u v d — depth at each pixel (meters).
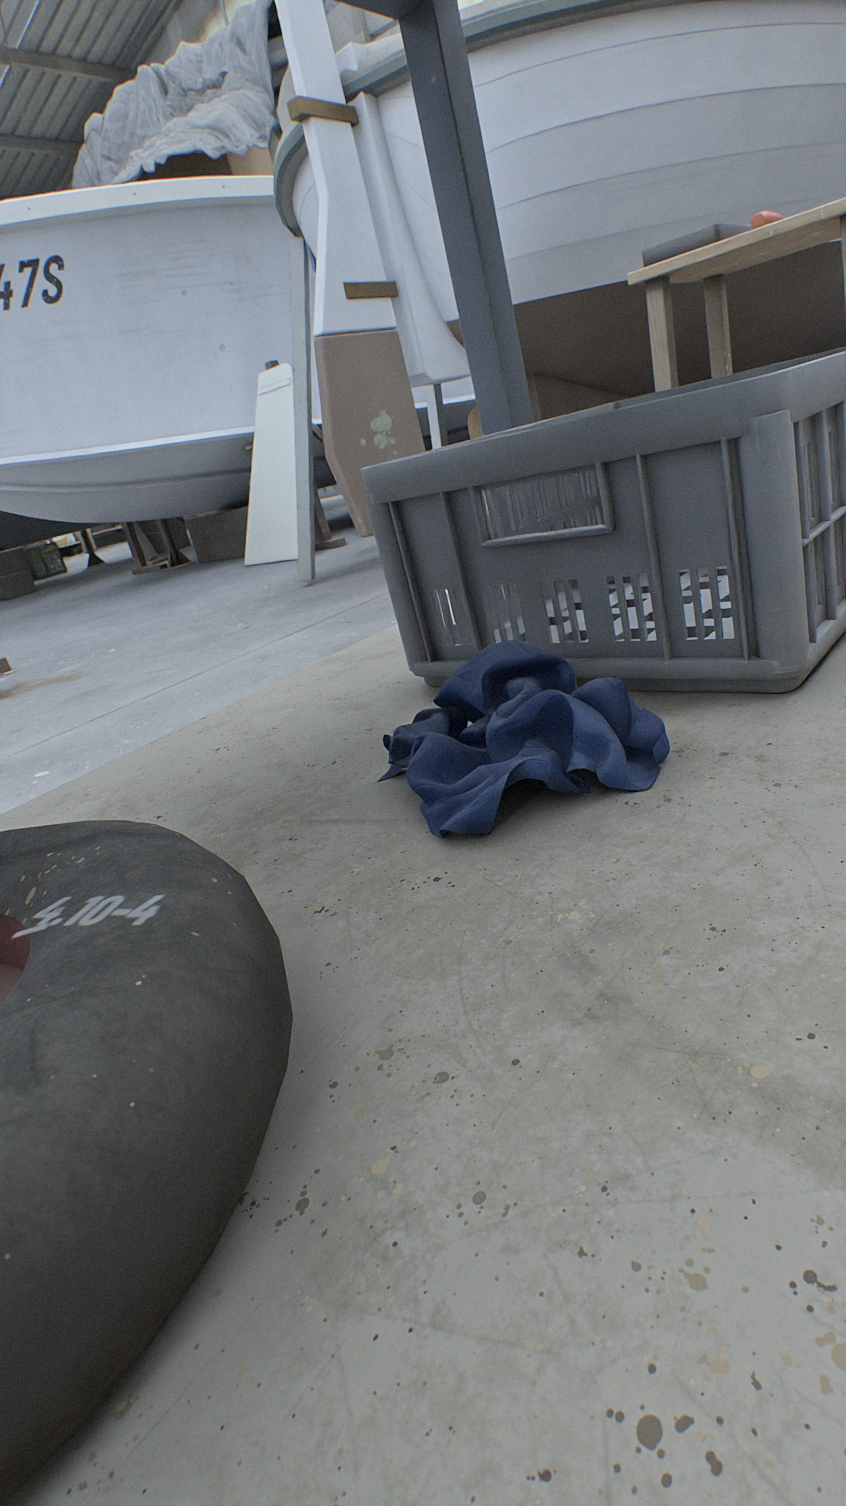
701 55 1.758
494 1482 0.147
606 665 0.510
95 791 0.578
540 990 0.270
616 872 0.326
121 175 3.611
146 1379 0.179
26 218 3.147
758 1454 0.142
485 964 0.290
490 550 0.536
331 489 10.498
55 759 1.546
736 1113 0.208
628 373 2.606
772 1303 0.165
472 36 1.689
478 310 0.955
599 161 1.840
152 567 5.368
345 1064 0.258
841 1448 0.140
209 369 3.880
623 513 0.467
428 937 0.314
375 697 0.638
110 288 3.502
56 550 7.937
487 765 0.396
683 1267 0.175
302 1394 0.169
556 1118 0.220
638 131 1.816
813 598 0.445
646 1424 0.150
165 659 2.273
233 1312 0.189
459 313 0.972
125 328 3.622
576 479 0.786
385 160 1.881
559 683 0.469
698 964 0.264
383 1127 0.231
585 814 0.378
